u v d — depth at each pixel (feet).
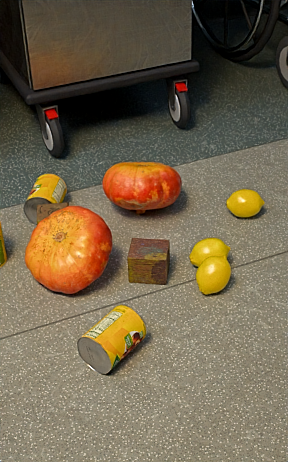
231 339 4.180
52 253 4.424
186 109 6.165
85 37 5.624
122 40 5.768
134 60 5.908
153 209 5.348
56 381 3.948
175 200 5.161
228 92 7.041
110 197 5.080
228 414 3.722
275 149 6.057
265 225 5.132
